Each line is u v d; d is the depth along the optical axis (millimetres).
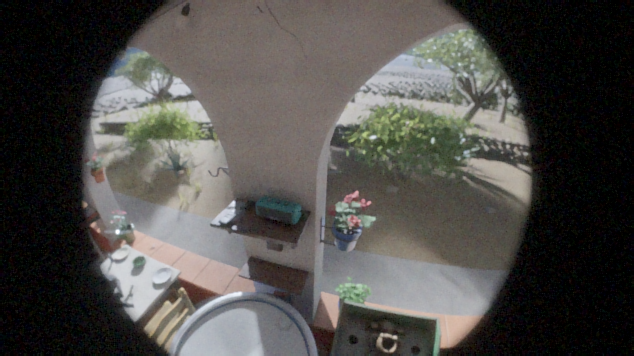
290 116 660
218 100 711
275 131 700
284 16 530
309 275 997
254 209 821
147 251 1710
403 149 3155
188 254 1715
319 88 595
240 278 1516
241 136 750
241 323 793
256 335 750
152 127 4571
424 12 430
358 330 912
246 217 772
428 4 416
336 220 889
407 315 869
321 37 530
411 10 438
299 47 558
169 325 1173
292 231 700
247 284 1469
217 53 632
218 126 760
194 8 579
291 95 629
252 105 682
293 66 587
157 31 650
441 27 433
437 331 786
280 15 531
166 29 638
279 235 682
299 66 583
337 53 538
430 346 795
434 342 772
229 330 762
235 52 615
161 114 4794
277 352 692
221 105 716
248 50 601
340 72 559
